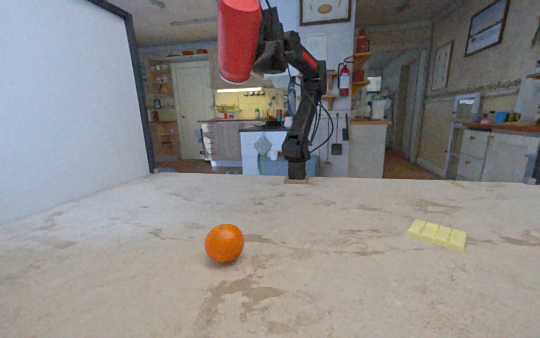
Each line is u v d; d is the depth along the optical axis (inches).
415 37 148.61
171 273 12.84
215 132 166.50
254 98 178.88
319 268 12.97
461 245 14.13
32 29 21.37
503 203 21.21
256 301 10.77
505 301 10.52
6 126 19.74
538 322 9.49
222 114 187.21
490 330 9.17
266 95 176.50
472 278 11.92
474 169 80.08
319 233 16.78
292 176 28.95
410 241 15.38
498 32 91.55
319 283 11.82
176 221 19.22
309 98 29.55
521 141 62.05
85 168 26.07
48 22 22.56
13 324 10.03
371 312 10.01
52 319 10.20
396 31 149.85
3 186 19.63
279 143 105.58
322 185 27.82
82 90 25.61
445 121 128.48
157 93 180.46
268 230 17.41
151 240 16.33
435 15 137.64
